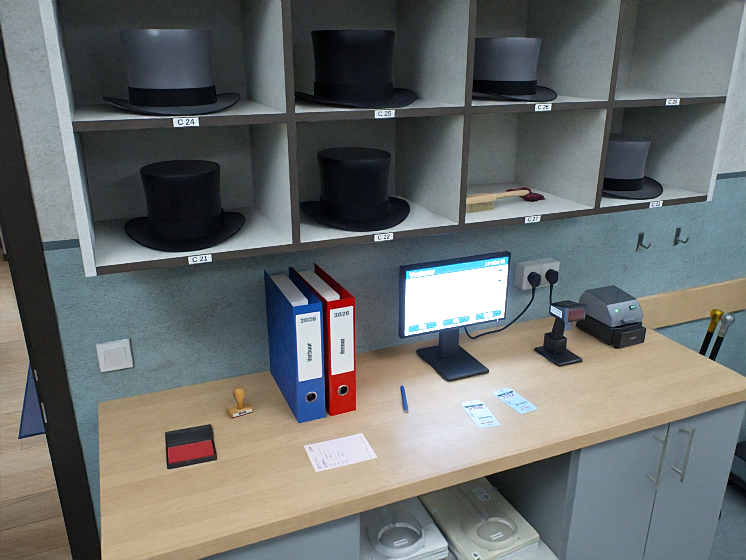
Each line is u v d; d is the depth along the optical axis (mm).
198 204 1313
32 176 1439
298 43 1547
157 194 1294
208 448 1459
